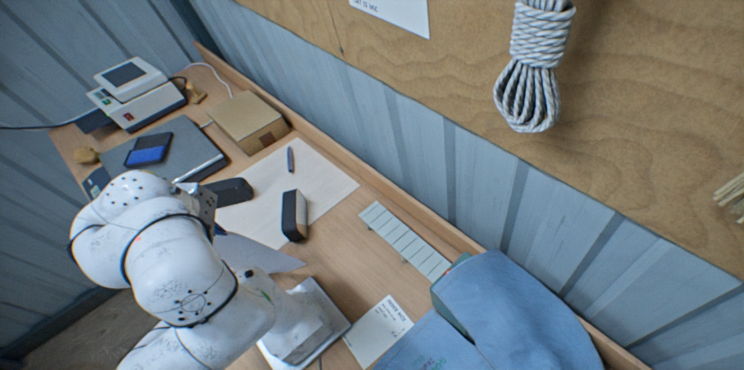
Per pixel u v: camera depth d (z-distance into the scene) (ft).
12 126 3.867
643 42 1.129
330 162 3.664
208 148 3.601
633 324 2.327
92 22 4.066
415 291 2.774
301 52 3.161
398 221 2.948
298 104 4.184
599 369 2.155
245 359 2.500
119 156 3.568
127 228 1.249
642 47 1.141
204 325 1.153
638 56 1.167
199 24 4.743
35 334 5.302
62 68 4.079
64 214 4.851
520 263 3.008
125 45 4.434
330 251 3.020
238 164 3.700
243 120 3.743
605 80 1.302
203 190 1.956
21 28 3.691
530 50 1.170
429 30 1.768
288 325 2.262
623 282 2.141
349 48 2.427
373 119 3.015
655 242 1.782
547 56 1.149
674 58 1.098
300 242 3.085
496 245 2.979
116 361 5.265
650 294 2.002
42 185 4.511
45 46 3.905
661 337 2.295
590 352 2.215
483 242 3.123
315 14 2.441
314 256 2.995
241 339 1.275
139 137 3.702
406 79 2.196
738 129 1.106
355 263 2.942
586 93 1.392
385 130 2.994
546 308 2.337
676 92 1.160
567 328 2.297
